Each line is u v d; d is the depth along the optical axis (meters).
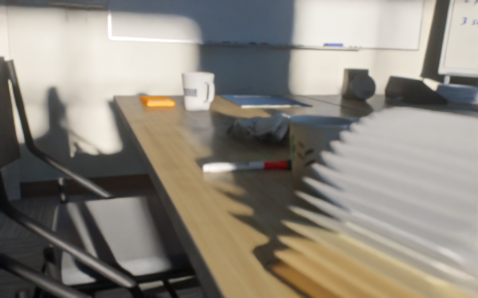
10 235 2.041
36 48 2.376
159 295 1.489
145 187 2.746
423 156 0.300
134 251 0.943
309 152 0.501
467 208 0.261
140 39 2.532
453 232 0.269
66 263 0.884
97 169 2.626
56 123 2.492
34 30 2.354
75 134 2.540
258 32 2.774
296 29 2.859
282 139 0.792
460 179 0.268
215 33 2.680
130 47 2.540
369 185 0.301
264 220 0.445
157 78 2.631
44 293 0.842
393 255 0.267
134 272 0.900
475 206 0.254
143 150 0.722
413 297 0.265
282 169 0.625
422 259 0.278
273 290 0.319
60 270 0.859
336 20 2.946
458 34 3.026
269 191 0.535
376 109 1.327
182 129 0.906
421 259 0.277
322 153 0.347
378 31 3.077
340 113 1.218
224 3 2.660
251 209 0.473
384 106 1.406
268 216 0.456
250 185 0.555
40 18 2.351
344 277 0.282
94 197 2.572
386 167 0.317
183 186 0.542
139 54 2.566
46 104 2.453
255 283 0.327
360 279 0.282
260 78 2.861
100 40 2.477
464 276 0.290
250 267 0.350
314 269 0.315
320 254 0.314
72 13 2.399
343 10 2.947
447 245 0.263
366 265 0.275
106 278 0.884
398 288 0.275
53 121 2.484
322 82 3.027
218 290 0.319
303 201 0.504
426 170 0.287
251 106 1.284
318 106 1.352
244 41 2.755
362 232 0.314
